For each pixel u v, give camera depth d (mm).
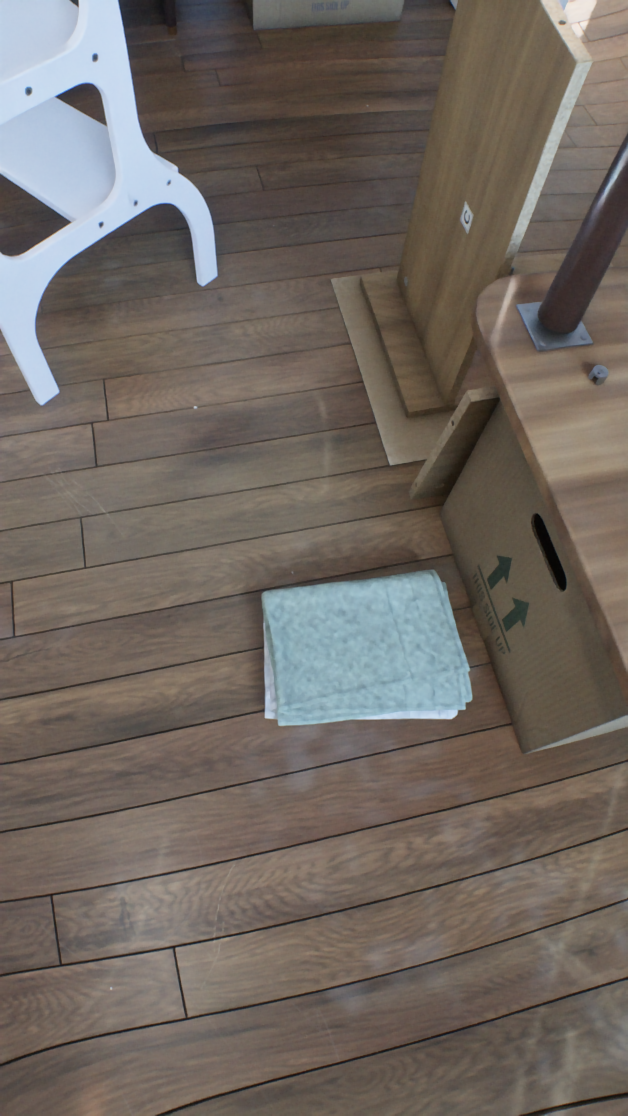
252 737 829
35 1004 690
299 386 1066
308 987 712
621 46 1568
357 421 1041
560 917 748
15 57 680
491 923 745
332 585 867
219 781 805
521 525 722
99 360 1074
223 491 978
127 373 1065
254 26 1538
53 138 960
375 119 1388
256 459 1004
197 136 1338
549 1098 673
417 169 1314
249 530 952
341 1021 696
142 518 954
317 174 1293
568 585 648
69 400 1038
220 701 846
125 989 702
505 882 766
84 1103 657
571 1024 699
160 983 707
